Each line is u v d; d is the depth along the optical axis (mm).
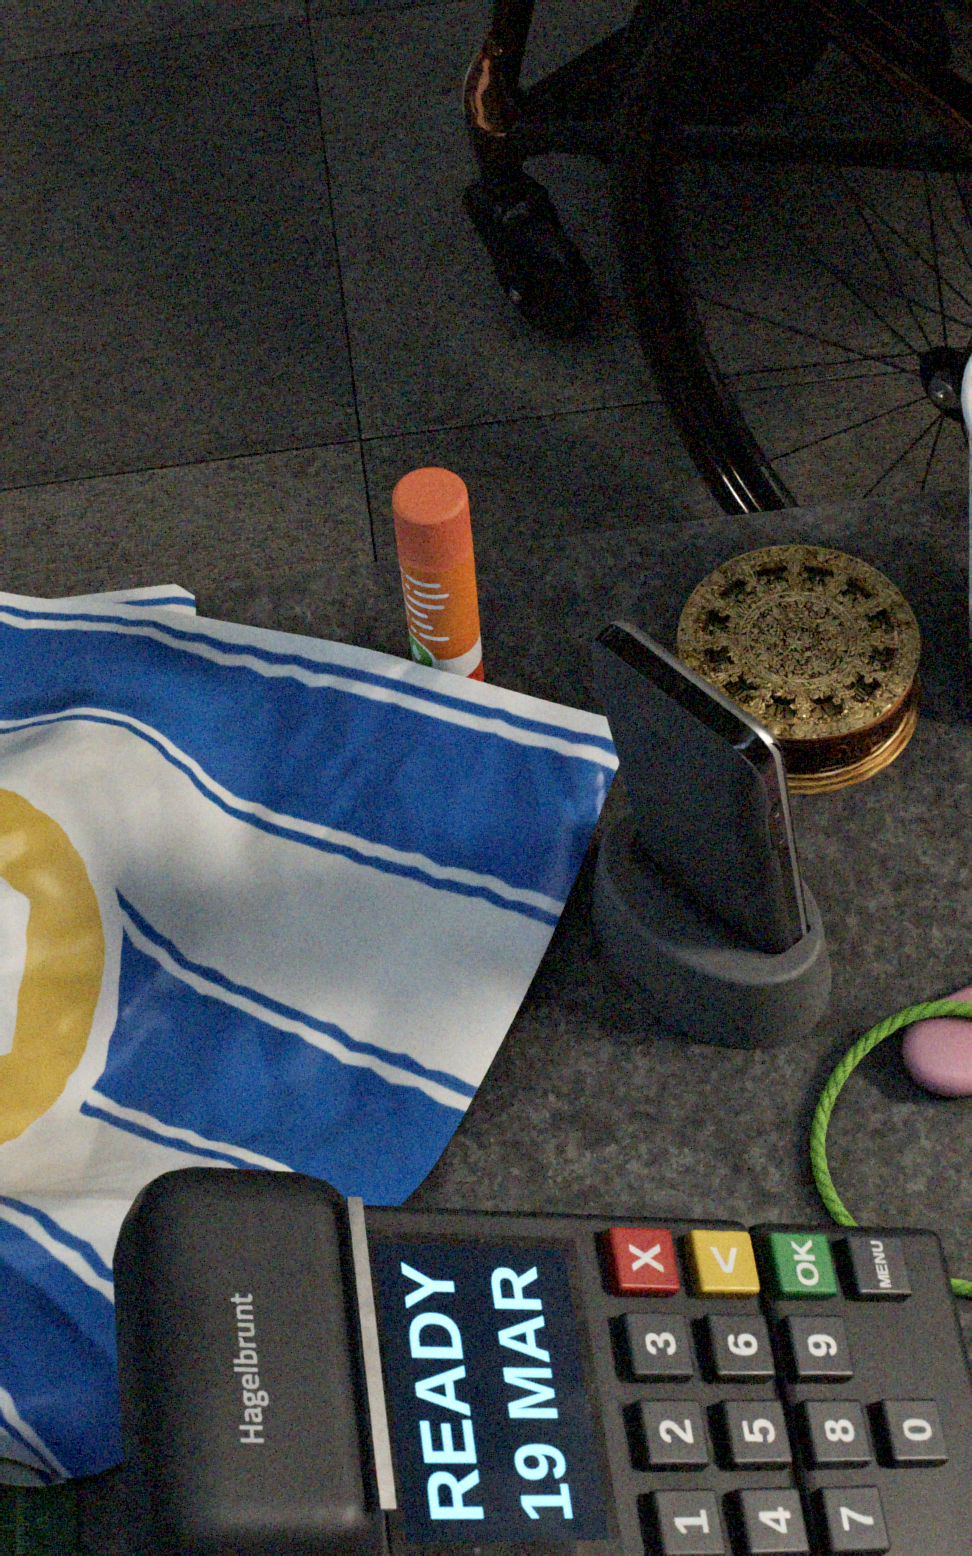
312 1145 620
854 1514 476
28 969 624
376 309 1833
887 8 1899
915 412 1746
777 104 1944
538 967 654
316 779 685
